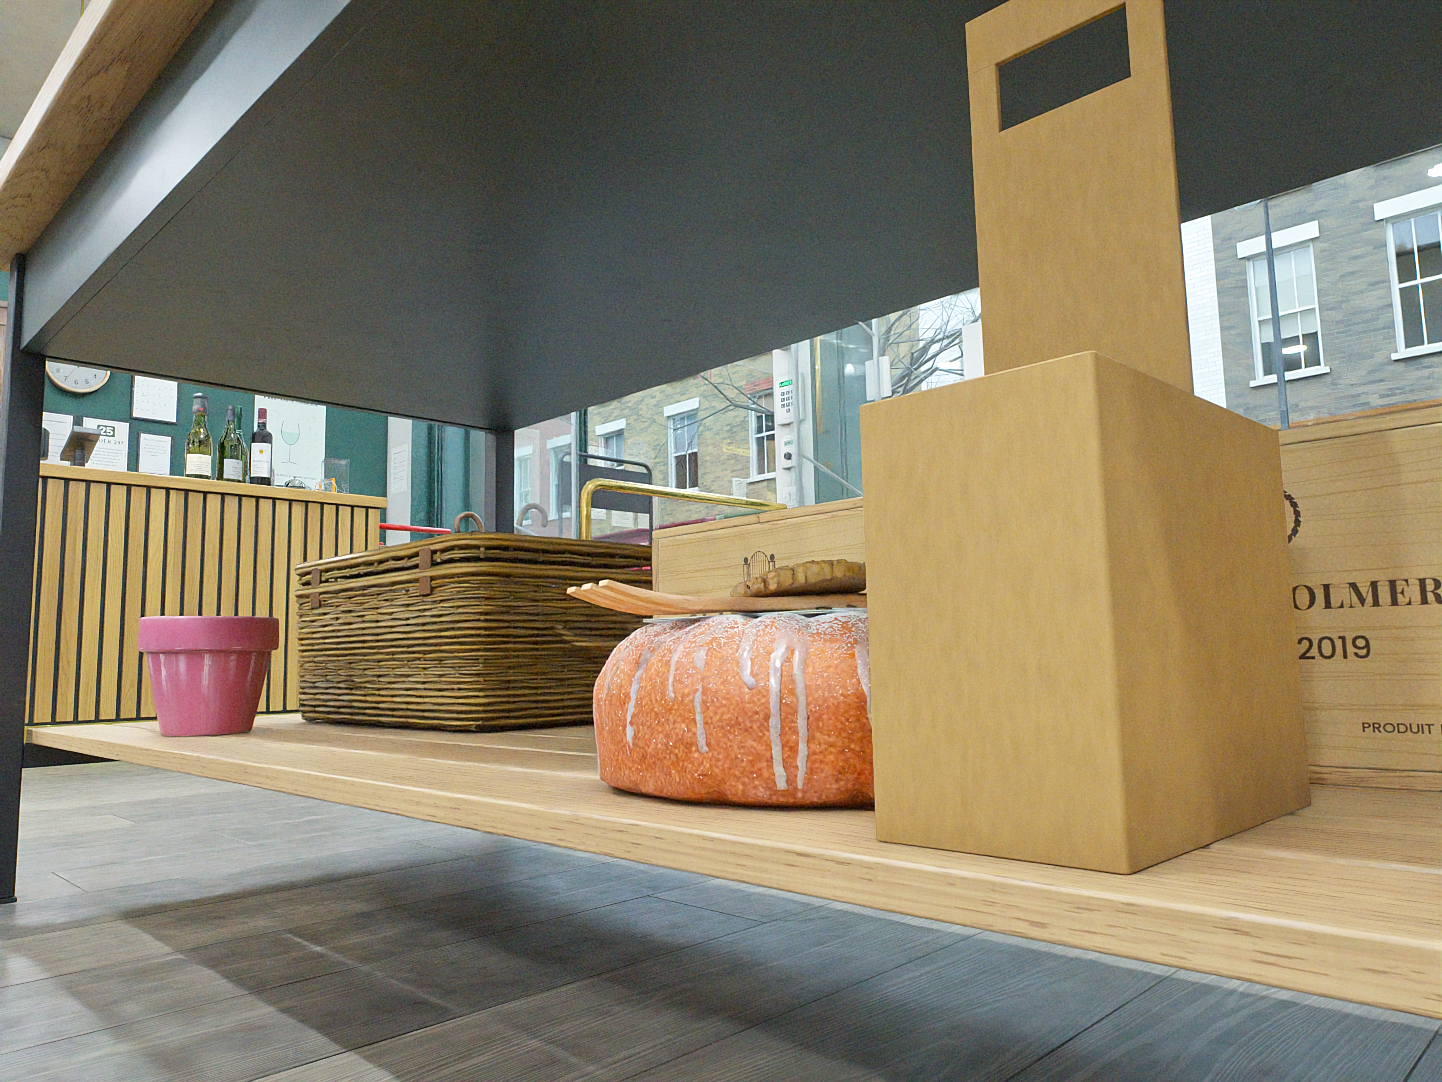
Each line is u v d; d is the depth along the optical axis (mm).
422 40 673
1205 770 368
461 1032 771
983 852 353
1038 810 339
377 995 861
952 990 843
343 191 884
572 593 530
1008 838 346
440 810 563
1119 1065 683
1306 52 708
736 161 846
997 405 361
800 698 463
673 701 486
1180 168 875
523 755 773
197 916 1150
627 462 3598
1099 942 296
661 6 643
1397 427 505
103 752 1044
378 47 679
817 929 1040
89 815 1977
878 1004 813
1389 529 503
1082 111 446
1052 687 339
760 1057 710
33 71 4530
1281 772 425
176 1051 744
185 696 1069
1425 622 490
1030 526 348
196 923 1118
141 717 3260
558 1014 805
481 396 1573
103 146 1052
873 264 1075
